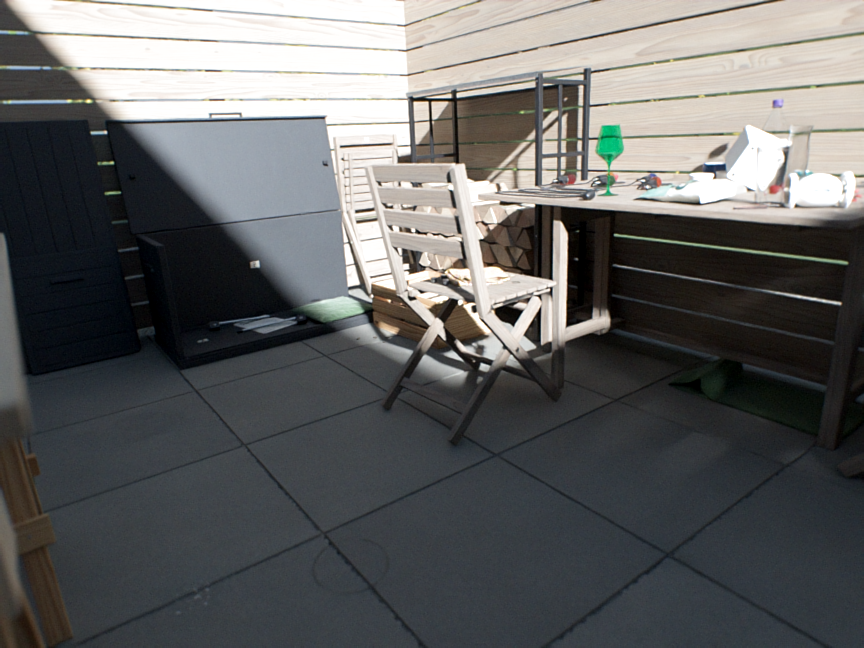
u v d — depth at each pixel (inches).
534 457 70.79
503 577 51.72
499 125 126.90
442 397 78.93
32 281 104.84
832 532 55.09
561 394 87.46
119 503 65.47
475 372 97.28
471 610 48.26
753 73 83.33
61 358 107.32
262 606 49.75
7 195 103.39
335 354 108.86
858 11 71.90
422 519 60.22
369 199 148.71
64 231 108.55
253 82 127.74
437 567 53.34
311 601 50.05
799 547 53.39
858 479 63.04
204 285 123.13
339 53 137.84
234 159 124.49
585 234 111.72
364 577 52.55
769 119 82.96
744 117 85.65
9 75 102.74
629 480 65.13
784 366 78.66
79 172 109.62
